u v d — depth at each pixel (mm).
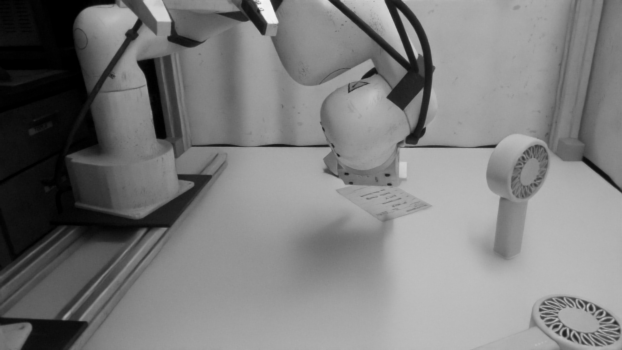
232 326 476
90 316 464
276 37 452
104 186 637
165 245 634
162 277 562
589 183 787
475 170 857
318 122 1006
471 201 735
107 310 495
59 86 1547
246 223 687
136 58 628
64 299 527
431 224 668
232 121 1022
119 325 483
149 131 659
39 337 417
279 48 456
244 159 950
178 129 985
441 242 620
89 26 576
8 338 410
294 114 999
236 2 271
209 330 471
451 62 929
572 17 849
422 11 893
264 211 723
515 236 567
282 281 547
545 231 639
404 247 611
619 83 785
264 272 566
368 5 433
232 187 815
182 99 985
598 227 645
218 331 470
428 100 428
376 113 439
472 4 880
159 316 494
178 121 978
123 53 600
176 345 453
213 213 721
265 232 660
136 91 627
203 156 975
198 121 1028
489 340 447
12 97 1346
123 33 597
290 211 720
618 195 740
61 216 647
